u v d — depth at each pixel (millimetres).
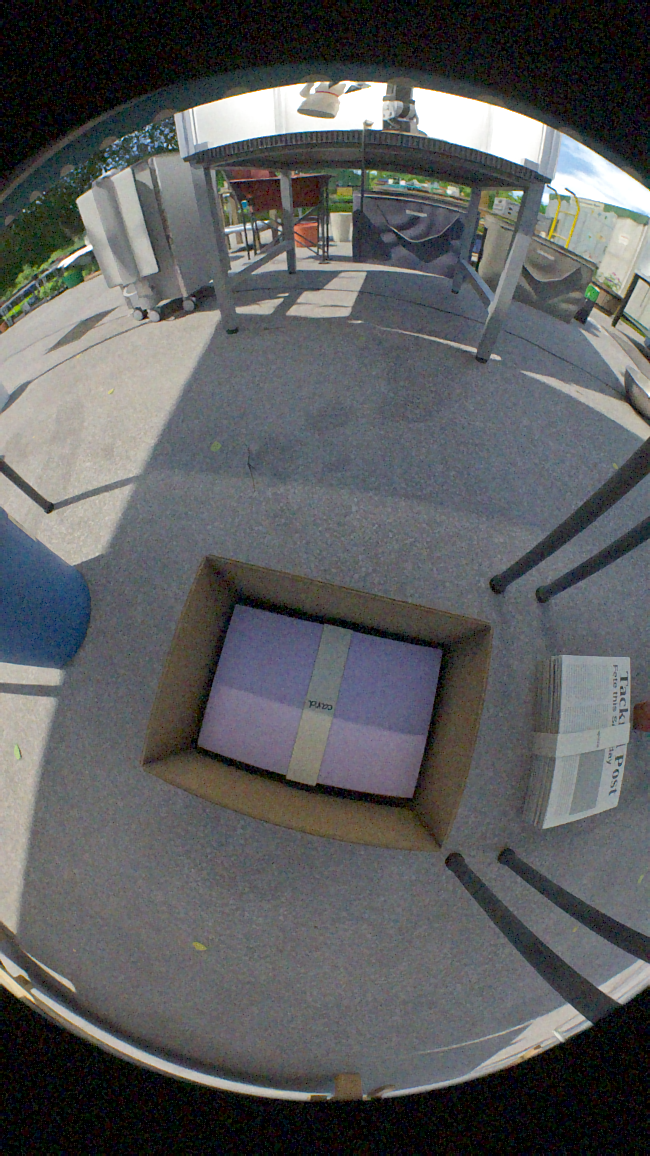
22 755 400
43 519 608
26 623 339
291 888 350
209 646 392
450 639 390
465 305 1017
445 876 348
